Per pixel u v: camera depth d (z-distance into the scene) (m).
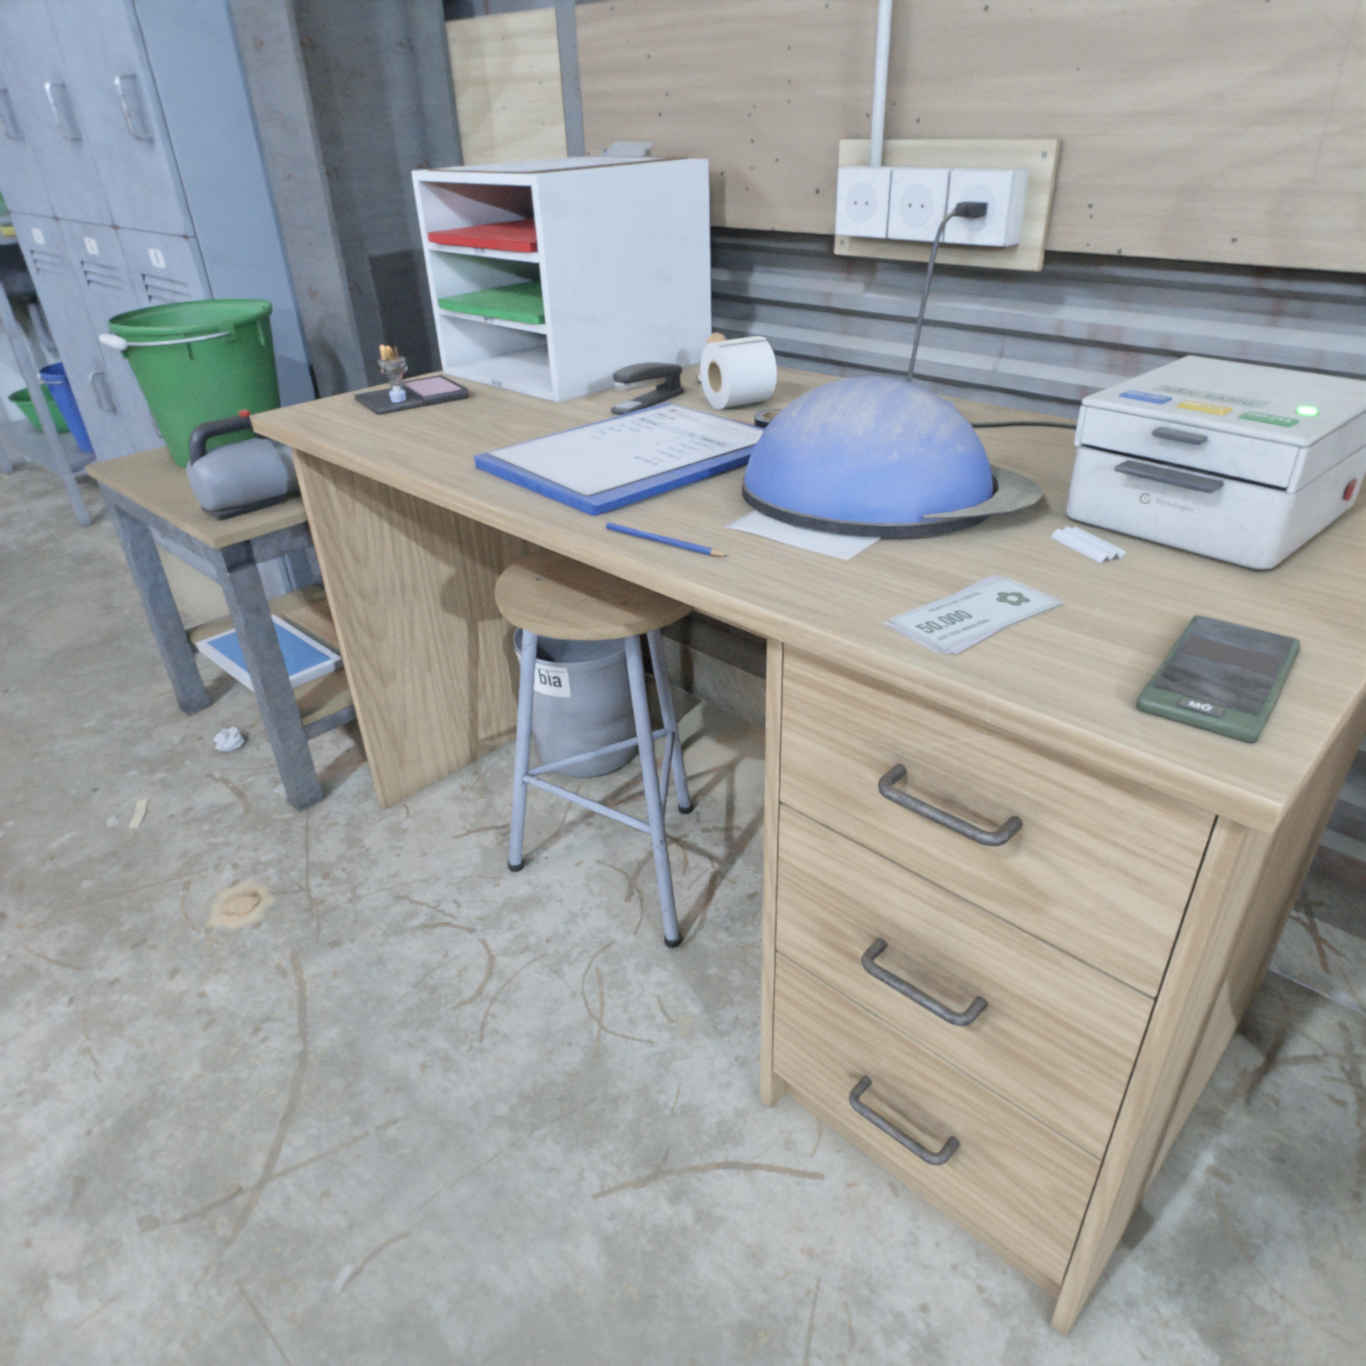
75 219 2.300
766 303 1.701
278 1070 1.332
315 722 1.795
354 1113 1.271
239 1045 1.370
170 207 1.915
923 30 1.240
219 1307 1.069
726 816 1.772
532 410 1.402
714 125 1.513
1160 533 0.911
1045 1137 0.914
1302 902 1.379
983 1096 0.953
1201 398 0.902
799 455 0.967
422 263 2.067
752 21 1.399
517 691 1.967
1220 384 0.941
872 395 0.961
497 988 1.444
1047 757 0.741
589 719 1.806
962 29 1.208
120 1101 1.298
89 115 2.007
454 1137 1.237
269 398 1.826
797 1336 1.026
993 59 1.197
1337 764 1.035
